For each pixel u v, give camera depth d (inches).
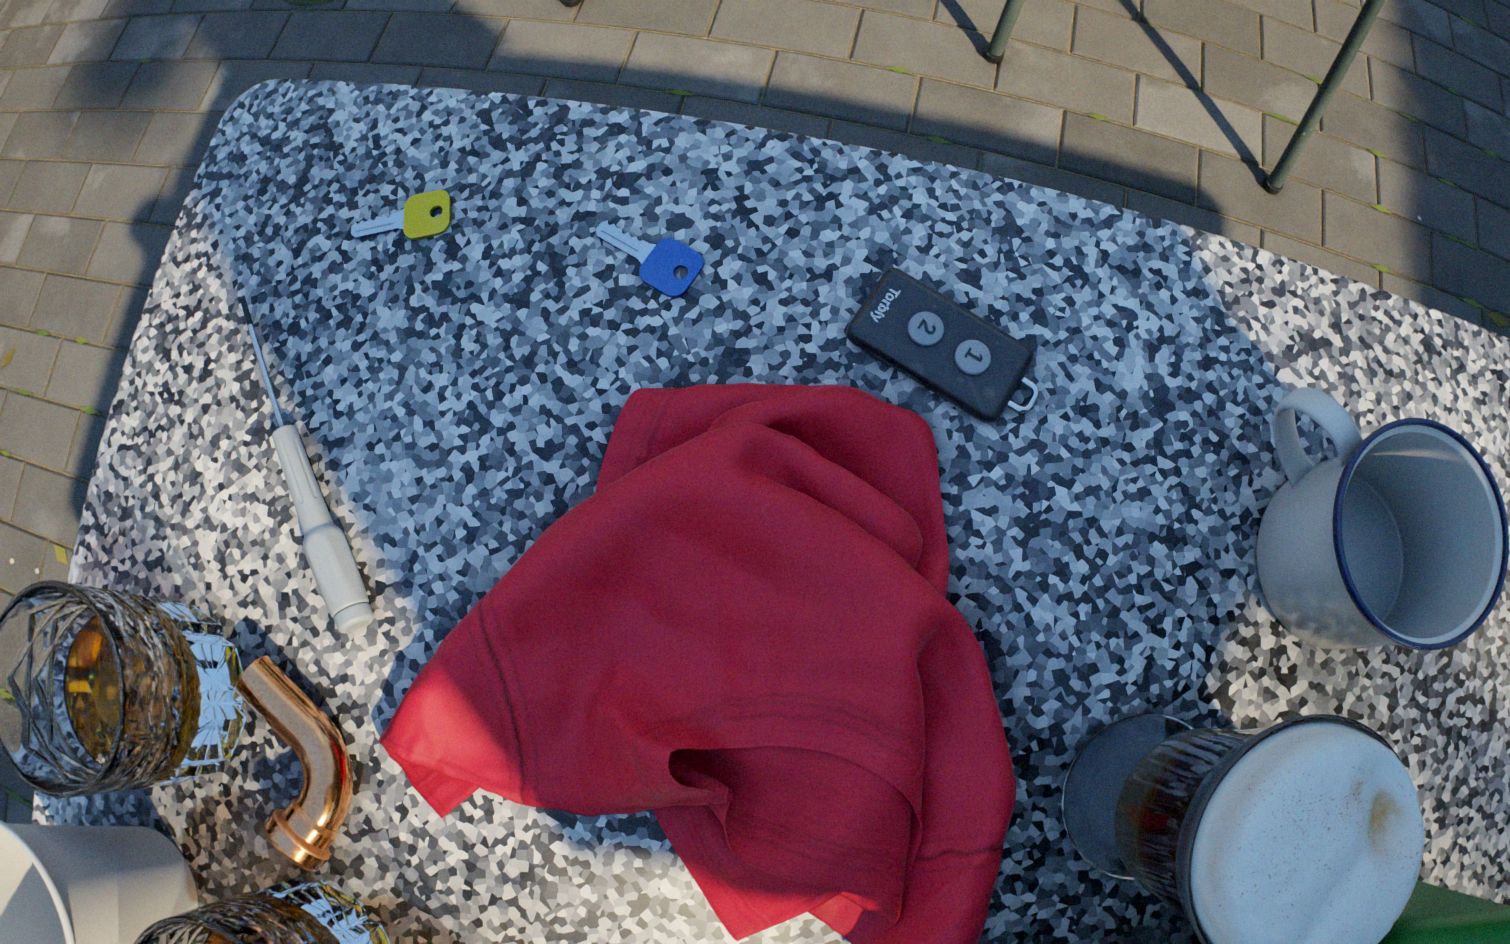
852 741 13.81
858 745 13.77
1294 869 8.37
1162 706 15.01
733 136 16.84
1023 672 15.15
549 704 14.80
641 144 16.84
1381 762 8.82
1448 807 14.52
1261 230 47.88
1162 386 15.95
